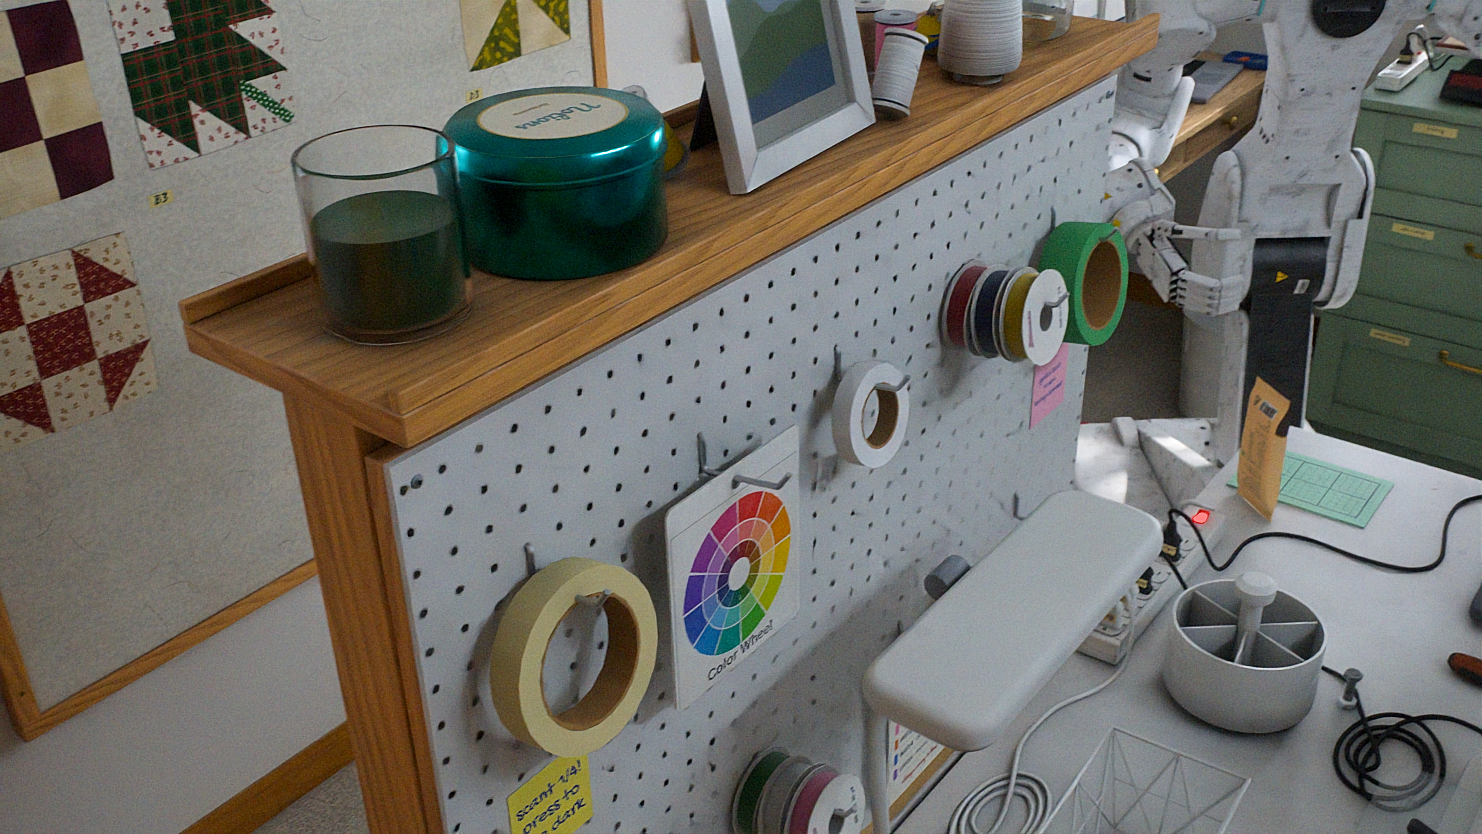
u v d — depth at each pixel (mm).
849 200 914
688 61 2770
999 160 1132
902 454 1143
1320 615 1676
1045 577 1020
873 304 1037
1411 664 1596
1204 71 3547
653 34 2668
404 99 2212
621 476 854
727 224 825
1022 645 954
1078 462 2678
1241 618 1505
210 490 2130
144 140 1887
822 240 958
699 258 805
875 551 1153
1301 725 1512
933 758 1314
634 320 774
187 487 2096
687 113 1025
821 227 965
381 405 668
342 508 746
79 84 1796
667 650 948
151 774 2225
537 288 781
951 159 1079
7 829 2049
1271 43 2090
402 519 718
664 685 957
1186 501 1886
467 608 776
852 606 1148
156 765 2228
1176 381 3750
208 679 2262
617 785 946
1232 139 3830
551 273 785
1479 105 2977
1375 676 1579
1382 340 3231
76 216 1843
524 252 780
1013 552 1047
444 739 792
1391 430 3301
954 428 1207
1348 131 2112
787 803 1051
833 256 974
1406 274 3148
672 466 893
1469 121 2927
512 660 769
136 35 1837
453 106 2295
